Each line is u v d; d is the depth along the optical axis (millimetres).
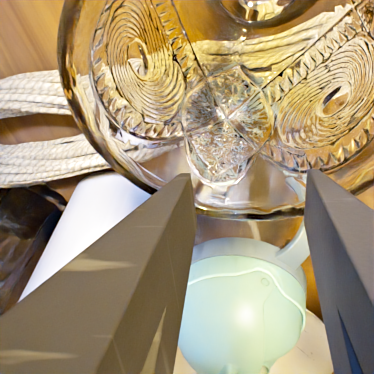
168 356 58
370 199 322
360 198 323
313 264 66
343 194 58
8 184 328
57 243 296
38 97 276
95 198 319
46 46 283
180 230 62
